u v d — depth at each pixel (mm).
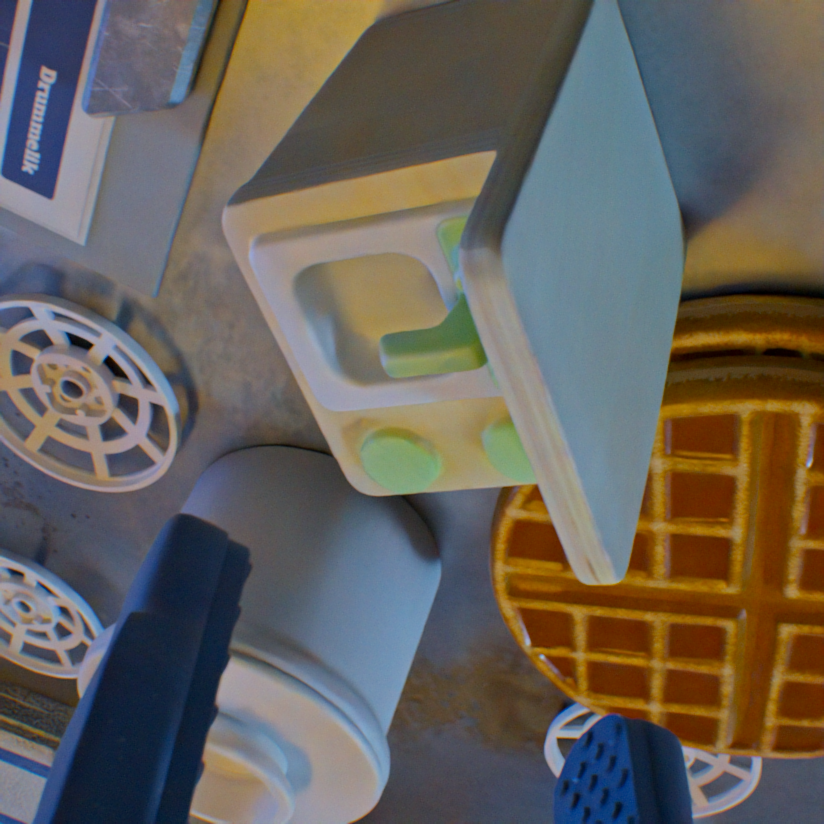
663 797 144
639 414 259
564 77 235
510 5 282
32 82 346
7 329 420
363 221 236
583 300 229
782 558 347
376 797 387
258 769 363
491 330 200
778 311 321
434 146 230
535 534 368
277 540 395
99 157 359
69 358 416
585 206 237
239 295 388
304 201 238
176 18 308
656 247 289
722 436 323
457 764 542
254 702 366
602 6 271
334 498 412
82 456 467
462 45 270
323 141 253
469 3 294
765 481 333
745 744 414
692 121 304
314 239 239
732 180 312
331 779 386
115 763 106
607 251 248
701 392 316
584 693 414
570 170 230
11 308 422
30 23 332
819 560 343
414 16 301
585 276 232
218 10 316
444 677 497
